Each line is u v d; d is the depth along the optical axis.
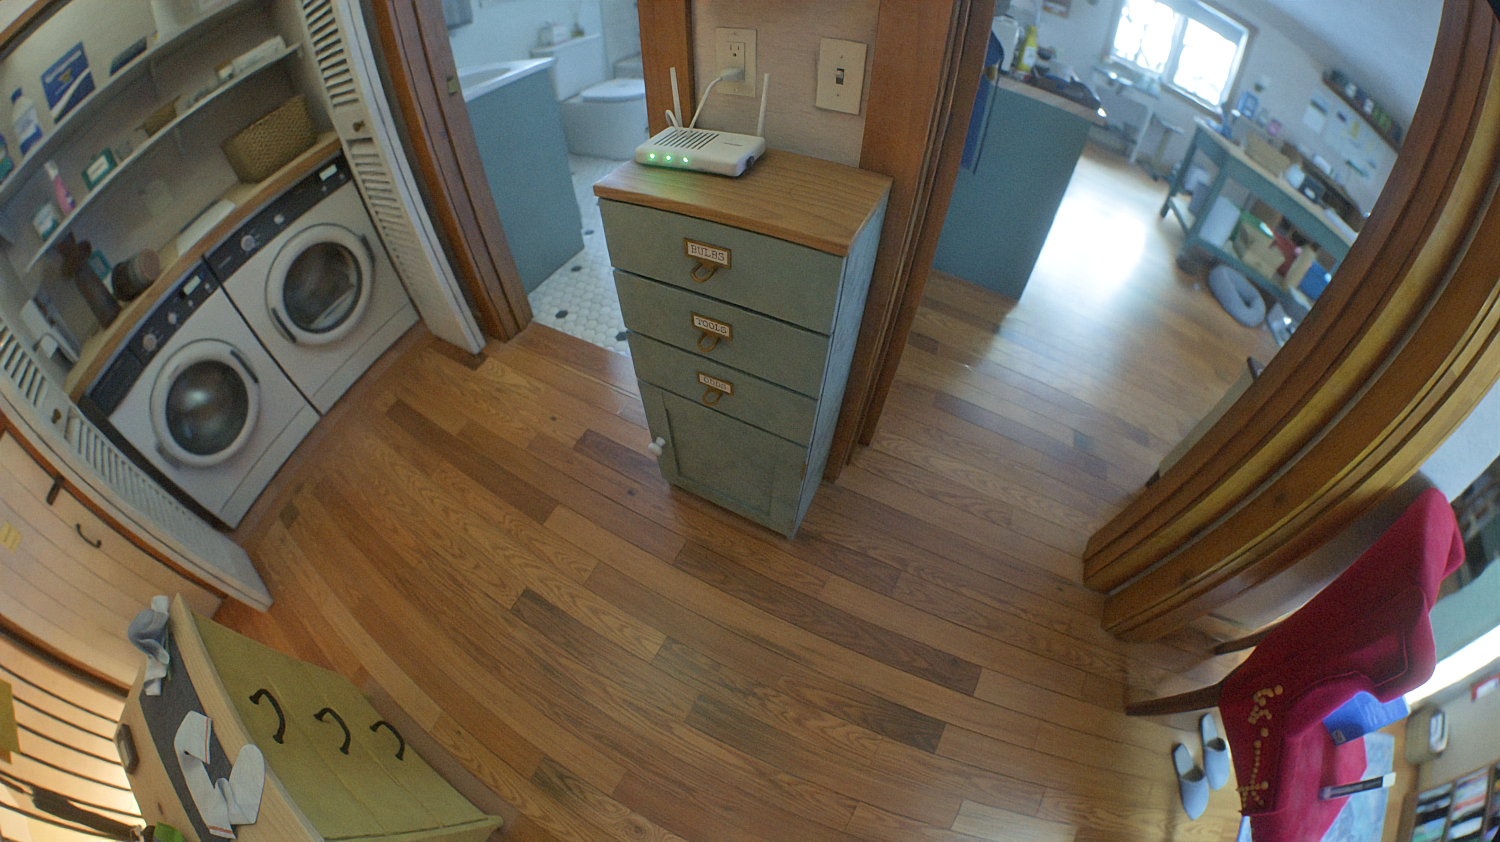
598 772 0.892
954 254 1.886
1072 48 3.189
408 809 0.543
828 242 0.537
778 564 1.212
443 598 1.120
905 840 0.789
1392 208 0.208
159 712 0.289
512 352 1.668
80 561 0.418
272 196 0.965
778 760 0.922
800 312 0.642
